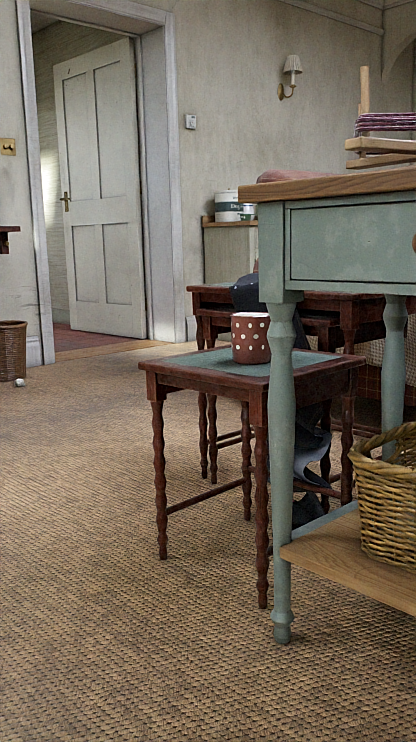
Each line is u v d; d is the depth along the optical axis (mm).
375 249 854
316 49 5061
